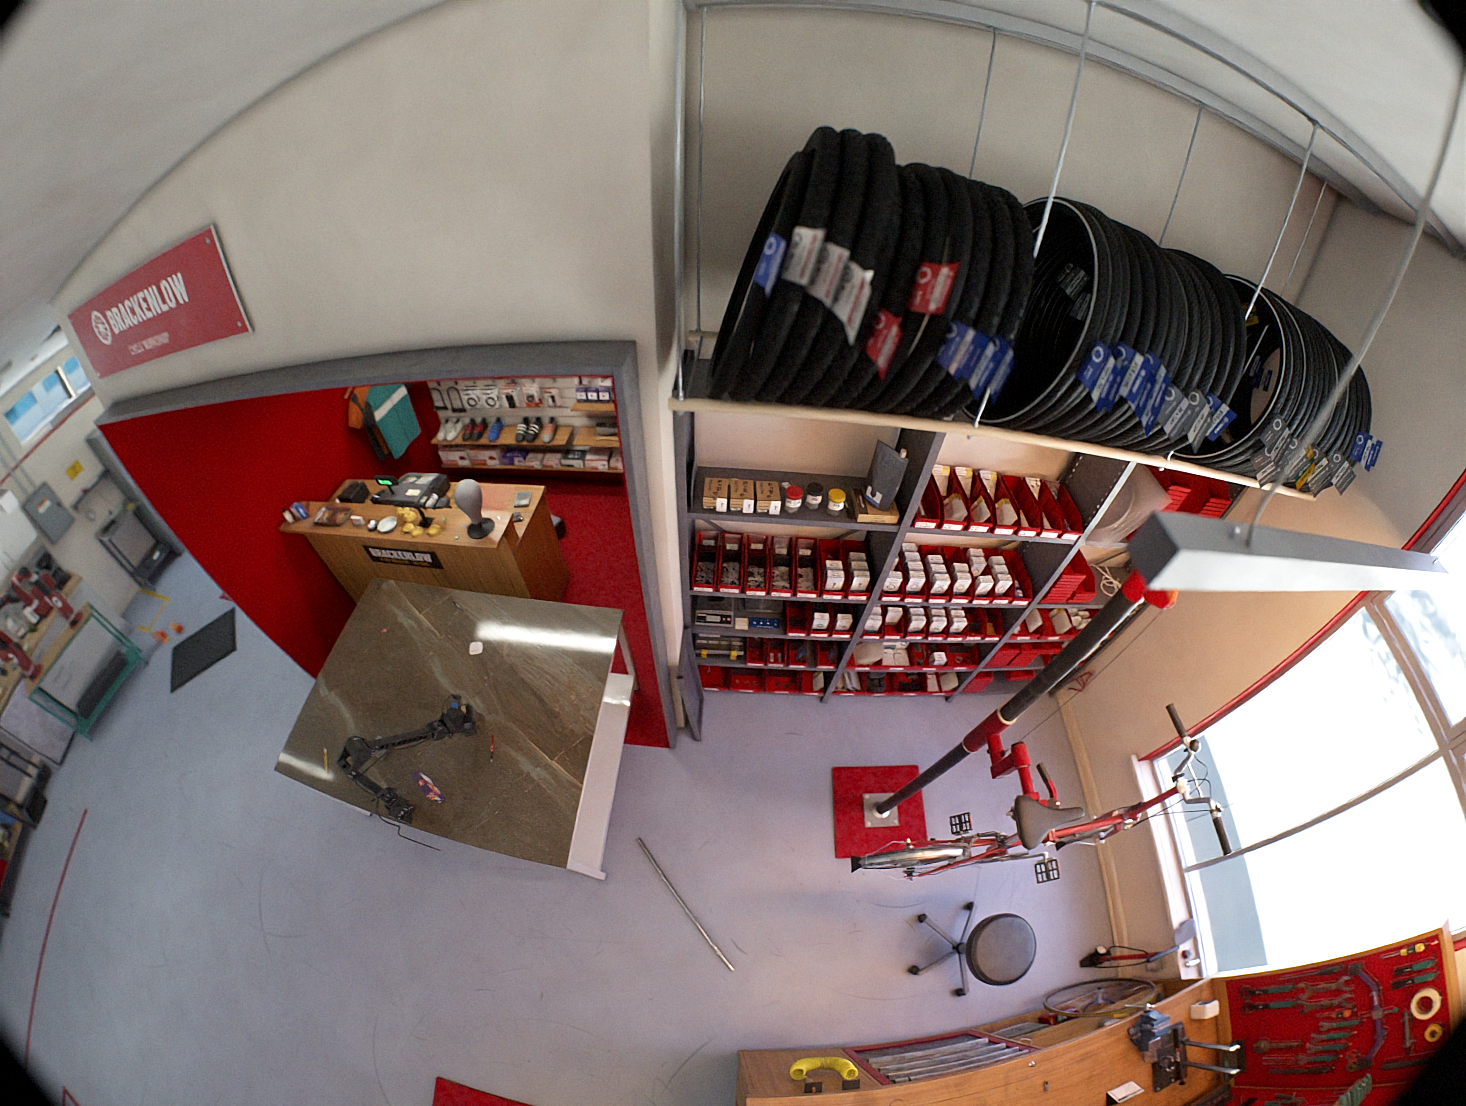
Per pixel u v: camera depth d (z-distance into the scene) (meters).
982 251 0.776
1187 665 1.862
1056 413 0.994
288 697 2.696
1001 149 1.086
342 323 1.048
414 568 2.847
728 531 2.419
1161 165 0.961
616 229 0.917
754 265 1.340
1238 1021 0.667
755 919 2.084
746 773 2.695
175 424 1.559
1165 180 0.994
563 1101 1.282
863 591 2.219
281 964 1.421
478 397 3.811
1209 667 1.703
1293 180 0.764
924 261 0.798
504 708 2.016
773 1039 1.606
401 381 1.036
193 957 1.185
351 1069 1.116
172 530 1.601
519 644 2.265
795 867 2.294
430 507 2.391
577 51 0.629
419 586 2.475
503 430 4.047
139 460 1.351
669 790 2.602
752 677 3.047
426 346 1.120
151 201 0.627
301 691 2.752
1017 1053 1.024
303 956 1.508
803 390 1.023
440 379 1.039
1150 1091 0.659
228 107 0.487
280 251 0.863
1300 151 0.572
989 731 1.487
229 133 0.583
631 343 1.104
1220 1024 0.739
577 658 2.233
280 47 0.384
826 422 1.924
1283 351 0.760
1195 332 0.776
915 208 0.779
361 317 1.041
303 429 2.605
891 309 0.839
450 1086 1.214
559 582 3.512
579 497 4.382
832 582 2.172
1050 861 1.340
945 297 0.750
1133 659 2.306
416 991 1.570
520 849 1.580
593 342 1.110
